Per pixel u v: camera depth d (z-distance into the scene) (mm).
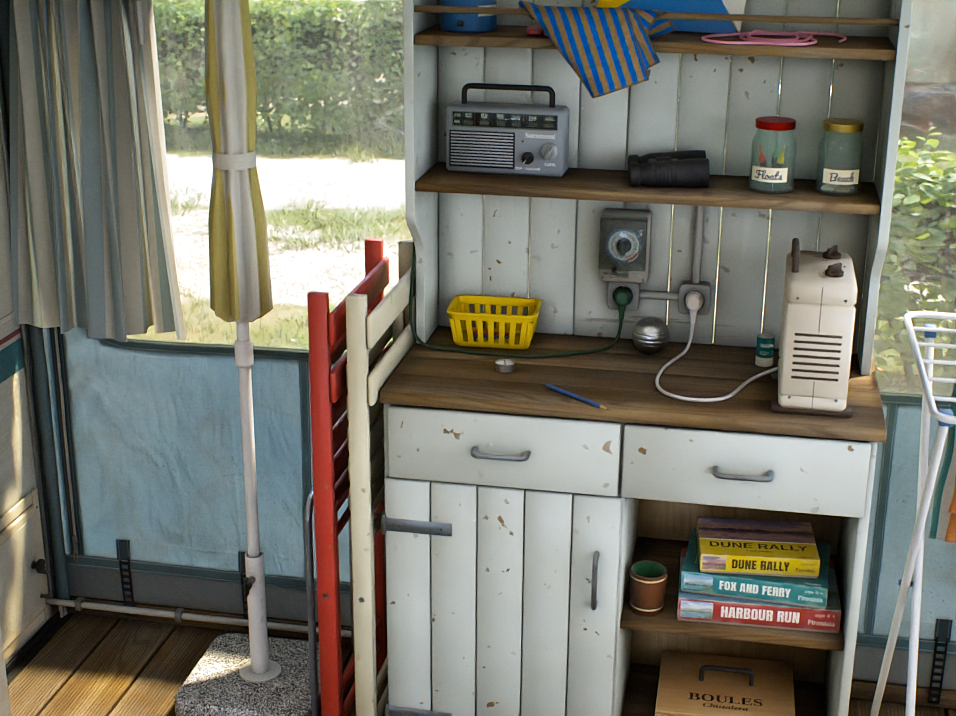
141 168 3004
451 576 2700
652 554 2959
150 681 3197
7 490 3177
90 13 2905
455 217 2879
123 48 2903
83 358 3235
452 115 2719
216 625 3406
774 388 2632
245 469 2929
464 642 2741
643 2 2624
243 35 2623
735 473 2519
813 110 2676
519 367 2730
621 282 2826
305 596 3322
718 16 2473
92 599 3453
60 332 3119
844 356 2450
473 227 2878
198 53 11694
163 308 3113
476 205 2862
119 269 3016
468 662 2754
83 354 3231
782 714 2787
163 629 3412
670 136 2743
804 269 2491
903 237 5666
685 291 2807
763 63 2666
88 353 3229
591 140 2775
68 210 3079
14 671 3232
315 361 2583
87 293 3061
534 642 2712
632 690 3033
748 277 2803
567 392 2586
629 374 2697
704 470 2528
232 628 3400
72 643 3347
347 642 3350
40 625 3375
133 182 3005
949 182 5603
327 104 11258
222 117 2664
